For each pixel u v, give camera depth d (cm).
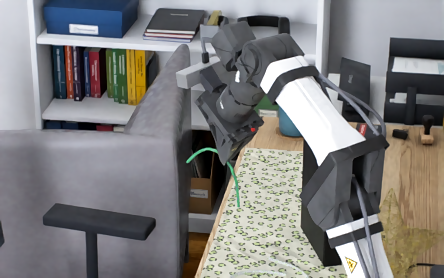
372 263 167.1
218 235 231.0
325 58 364.7
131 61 371.7
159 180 280.5
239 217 237.9
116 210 283.5
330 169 164.5
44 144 278.1
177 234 287.1
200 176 381.4
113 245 287.6
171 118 288.5
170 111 292.5
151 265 290.0
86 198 282.4
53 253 289.1
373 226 169.0
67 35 363.3
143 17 379.6
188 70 191.1
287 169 258.4
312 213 171.2
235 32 183.1
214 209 382.6
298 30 368.4
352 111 293.5
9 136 278.7
